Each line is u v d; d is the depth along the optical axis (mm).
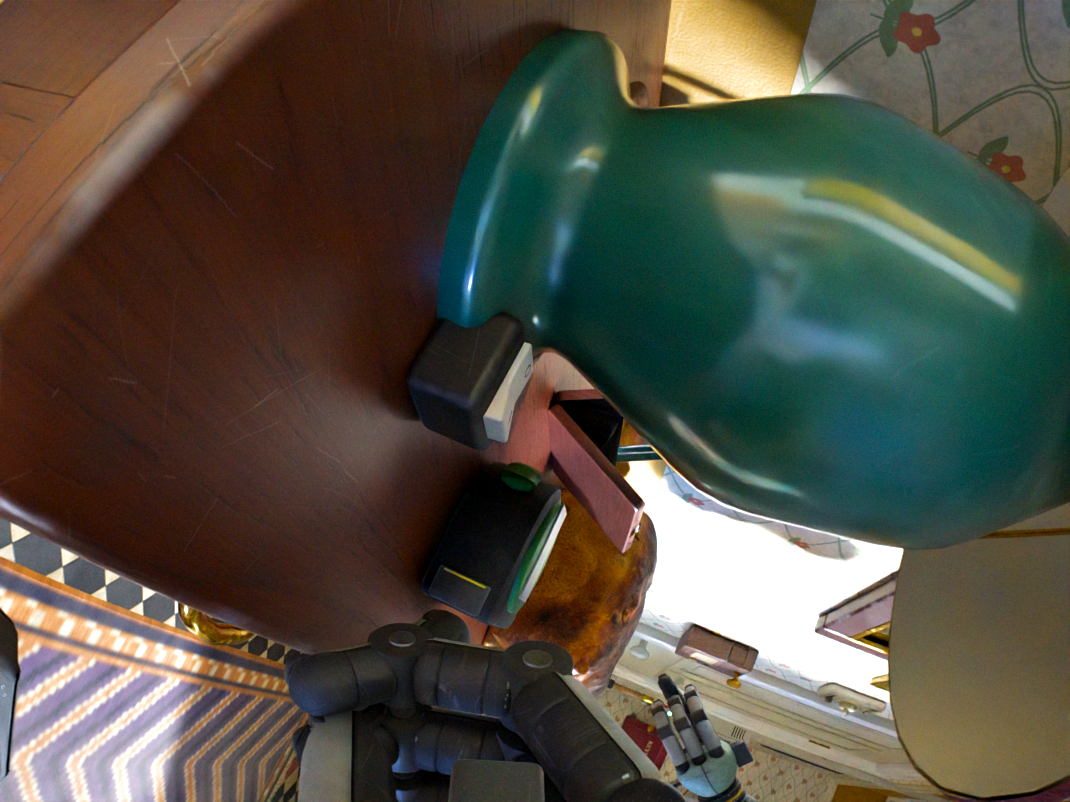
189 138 91
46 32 152
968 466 158
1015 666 246
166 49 91
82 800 1320
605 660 493
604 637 490
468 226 183
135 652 1397
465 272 188
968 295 149
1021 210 158
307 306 138
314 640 205
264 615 169
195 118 90
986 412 151
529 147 179
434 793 177
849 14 283
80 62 142
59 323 81
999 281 148
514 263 194
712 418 179
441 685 164
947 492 164
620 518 412
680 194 176
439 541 295
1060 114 262
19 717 1071
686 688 871
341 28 111
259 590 162
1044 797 125
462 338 198
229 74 92
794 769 3309
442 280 193
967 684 243
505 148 177
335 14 107
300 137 114
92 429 94
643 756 137
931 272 150
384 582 248
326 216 132
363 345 168
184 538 126
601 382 212
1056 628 255
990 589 278
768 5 301
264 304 125
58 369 84
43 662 1112
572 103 187
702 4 318
